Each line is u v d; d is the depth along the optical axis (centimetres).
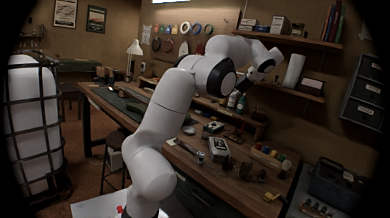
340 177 72.2
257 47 73.5
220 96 46.4
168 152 82.8
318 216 59.3
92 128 256.1
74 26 305.8
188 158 80.4
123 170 124.1
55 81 113.8
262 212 56.7
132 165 45.3
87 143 186.3
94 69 328.4
